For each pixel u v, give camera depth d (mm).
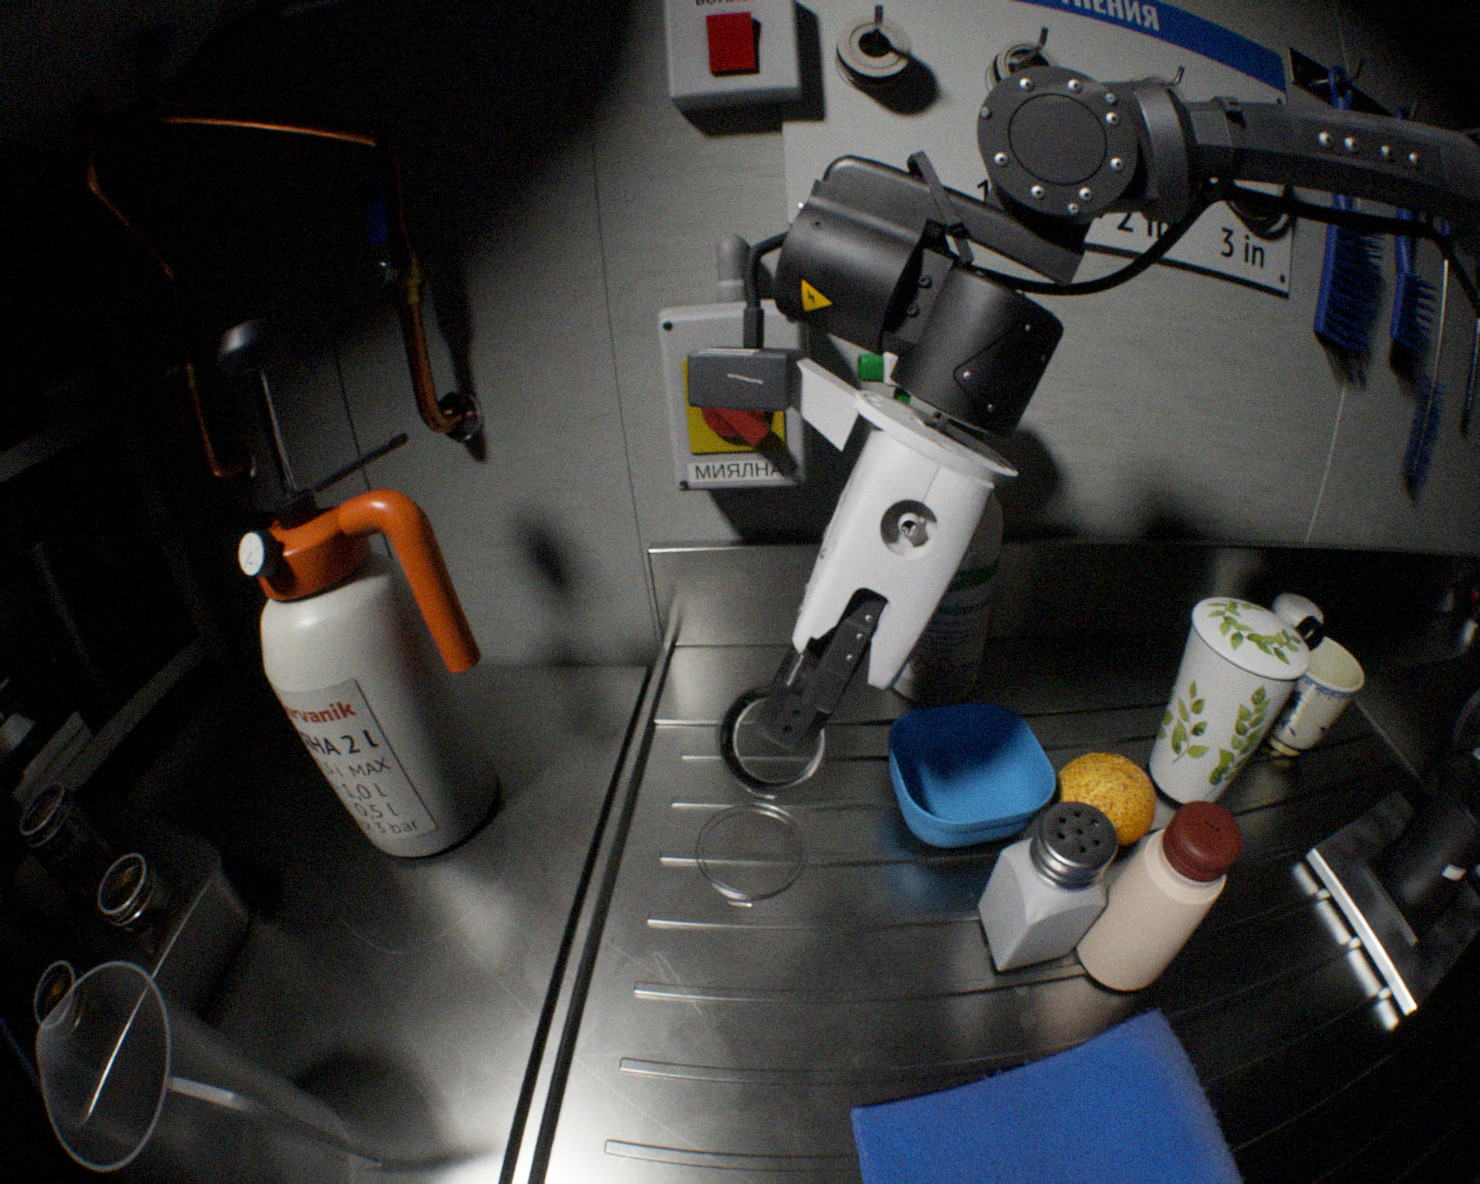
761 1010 248
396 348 413
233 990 231
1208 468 419
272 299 381
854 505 207
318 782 417
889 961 266
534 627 555
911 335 197
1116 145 122
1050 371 397
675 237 368
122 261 328
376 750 303
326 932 291
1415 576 417
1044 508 457
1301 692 300
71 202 240
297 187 327
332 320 397
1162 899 195
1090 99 117
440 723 342
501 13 264
